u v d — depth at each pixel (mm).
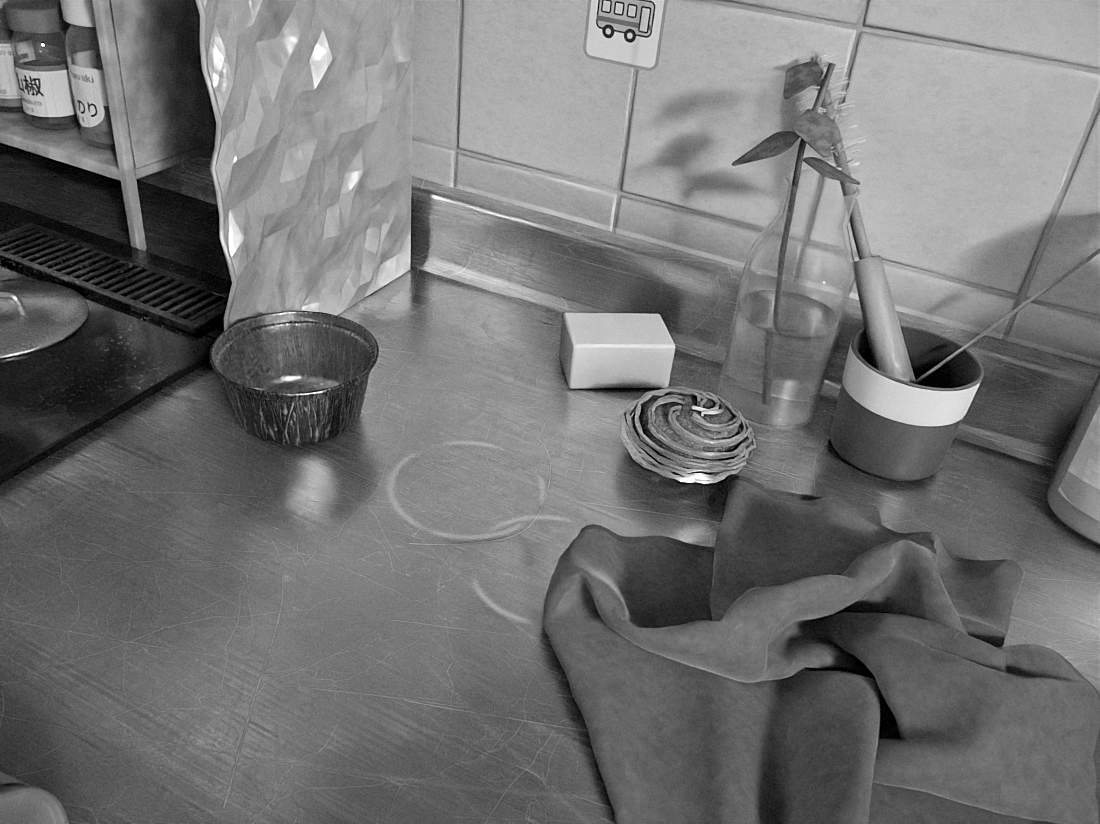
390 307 626
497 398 547
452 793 335
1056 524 493
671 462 474
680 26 543
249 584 410
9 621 382
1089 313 515
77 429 480
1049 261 511
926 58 494
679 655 372
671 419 485
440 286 657
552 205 635
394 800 331
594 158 605
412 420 522
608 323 569
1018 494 512
